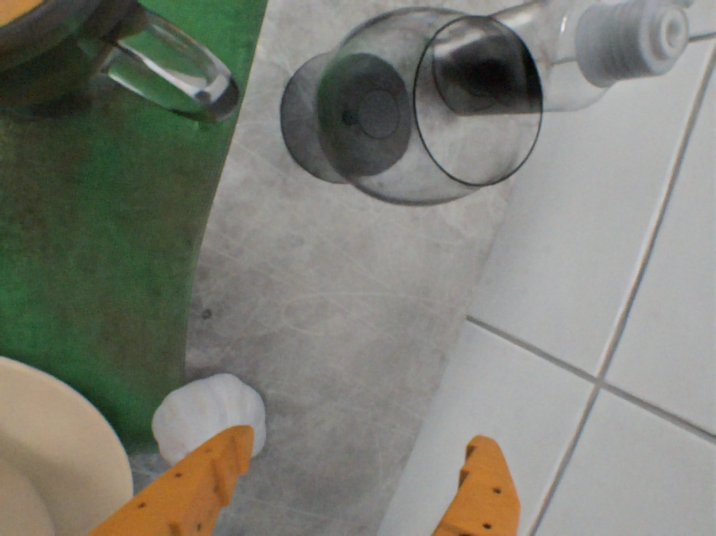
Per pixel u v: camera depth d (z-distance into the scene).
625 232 0.243
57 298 0.187
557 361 0.259
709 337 0.192
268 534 0.259
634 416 0.210
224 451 0.100
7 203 0.172
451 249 0.277
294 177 0.225
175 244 0.205
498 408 0.281
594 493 0.214
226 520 0.245
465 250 0.282
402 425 0.287
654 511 0.190
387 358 0.271
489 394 0.291
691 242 0.211
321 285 0.243
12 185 0.172
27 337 0.184
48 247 0.182
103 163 0.185
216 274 0.217
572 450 0.234
